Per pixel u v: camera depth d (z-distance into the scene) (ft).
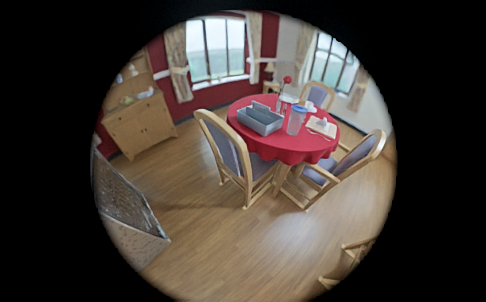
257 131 2.664
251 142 2.619
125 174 4.834
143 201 3.700
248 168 2.245
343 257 2.693
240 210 3.955
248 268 2.789
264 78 10.254
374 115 5.988
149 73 4.620
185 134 6.878
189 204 4.053
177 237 3.276
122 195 2.364
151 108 4.838
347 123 8.001
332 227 3.411
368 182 4.519
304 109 2.204
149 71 4.556
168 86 5.836
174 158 5.557
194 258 2.910
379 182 4.465
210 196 4.287
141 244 2.078
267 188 4.472
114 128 3.990
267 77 10.401
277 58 9.456
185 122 7.852
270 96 4.373
